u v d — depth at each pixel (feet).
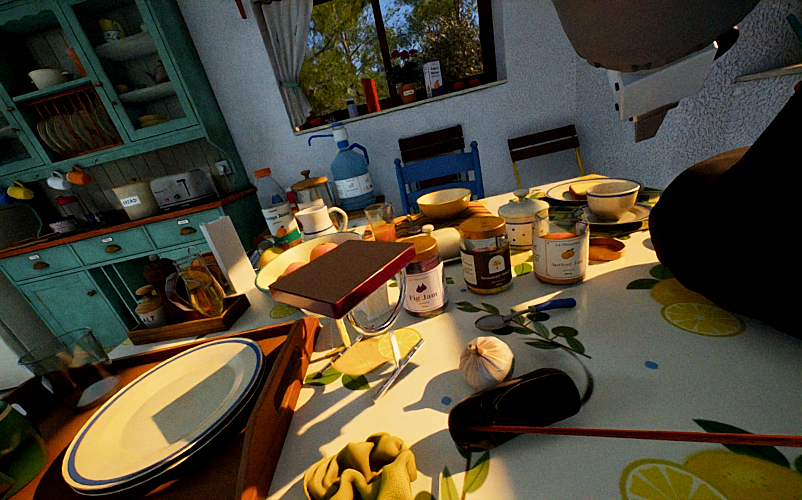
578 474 0.724
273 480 0.881
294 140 6.551
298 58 6.104
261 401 0.920
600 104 5.614
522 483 0.733
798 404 0.754
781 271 0.822
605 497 0.672
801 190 0.807
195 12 5.662
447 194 2.903
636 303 1.214
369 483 0.789
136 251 5.841
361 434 0.954
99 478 0.894
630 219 1.842
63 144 5.830
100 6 5.359
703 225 0.996
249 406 1.144
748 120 4.024
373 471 0.817
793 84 3.513
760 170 0.906
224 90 6.166
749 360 0.888
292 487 0.850
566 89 6.230
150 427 1.090
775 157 0.862
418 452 0.860
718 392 0.824
